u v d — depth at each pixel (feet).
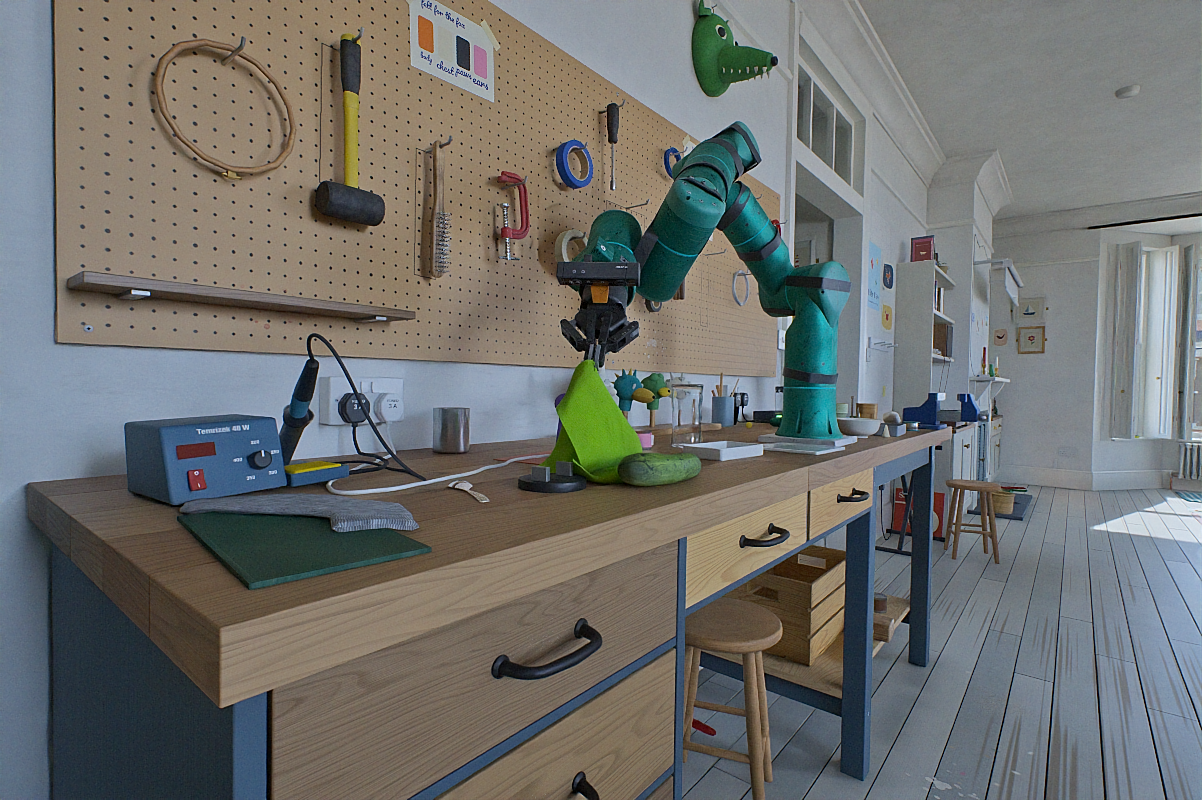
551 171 4.774
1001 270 21.757
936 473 13.574
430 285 3.916
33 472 2.507
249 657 1.081
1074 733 5.816
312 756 1.306
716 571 2.808
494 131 4.303
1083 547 12.778
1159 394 20.587
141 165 2.700
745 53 6.383
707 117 6.873
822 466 3.513
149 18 2.709
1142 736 5.787
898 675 6.927
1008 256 21.619
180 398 2.909
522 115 4.512
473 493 2.267
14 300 2.448
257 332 3.100
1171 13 9.659
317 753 1.315
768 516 3.271
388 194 3.661
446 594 1.418
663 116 6.157
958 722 5.971
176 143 2.801
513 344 4.506
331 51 3.362
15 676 2.482
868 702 5.100
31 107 2.472
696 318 6.650
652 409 5.344
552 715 1.923
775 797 4.835
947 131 14.171
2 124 2.407
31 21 2.465
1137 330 19.686
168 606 1.230
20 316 2.463
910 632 7.233
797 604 5.656
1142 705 6.360
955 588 10.001
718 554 2.819
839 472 3.771
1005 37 10.373
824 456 3.803
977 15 9.777
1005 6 9.539
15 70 2.432
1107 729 5.895
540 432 4.872
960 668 7.129
